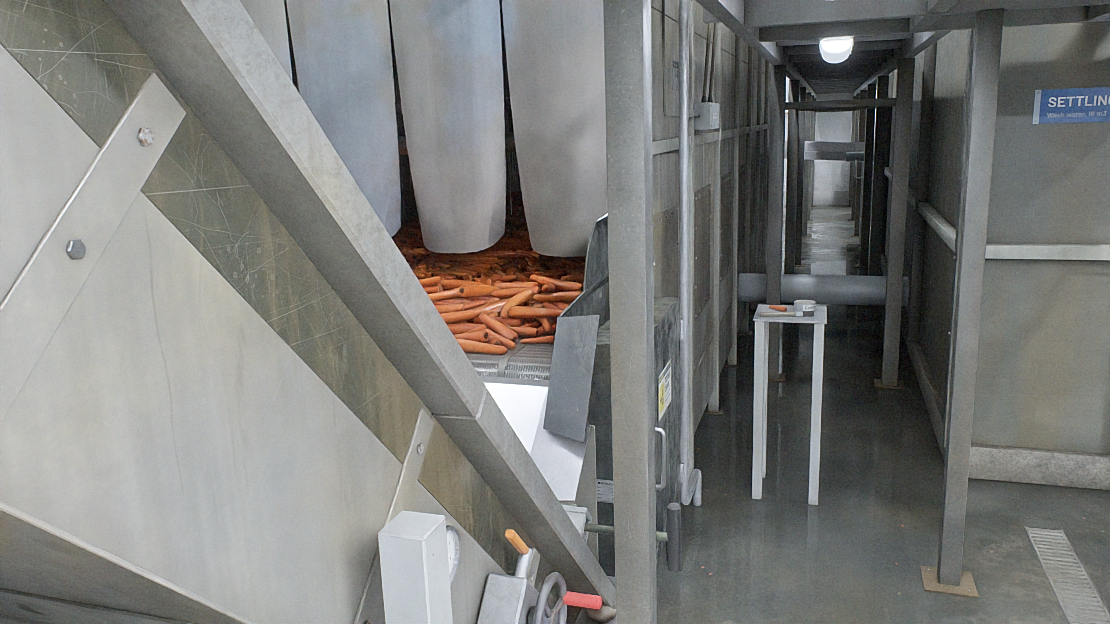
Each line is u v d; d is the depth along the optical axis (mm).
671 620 2475
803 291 5082
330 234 749
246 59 604
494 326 2174
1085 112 2982
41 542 530
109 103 567
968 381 2450
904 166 4257
